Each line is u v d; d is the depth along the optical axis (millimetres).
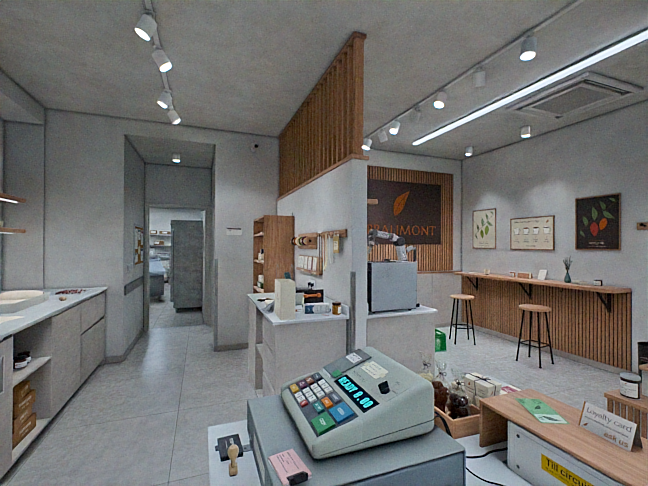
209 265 5699
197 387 3238
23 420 2212
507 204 4967
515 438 790
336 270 2595
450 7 2104
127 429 2499
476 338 4995
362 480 645
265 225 3640
